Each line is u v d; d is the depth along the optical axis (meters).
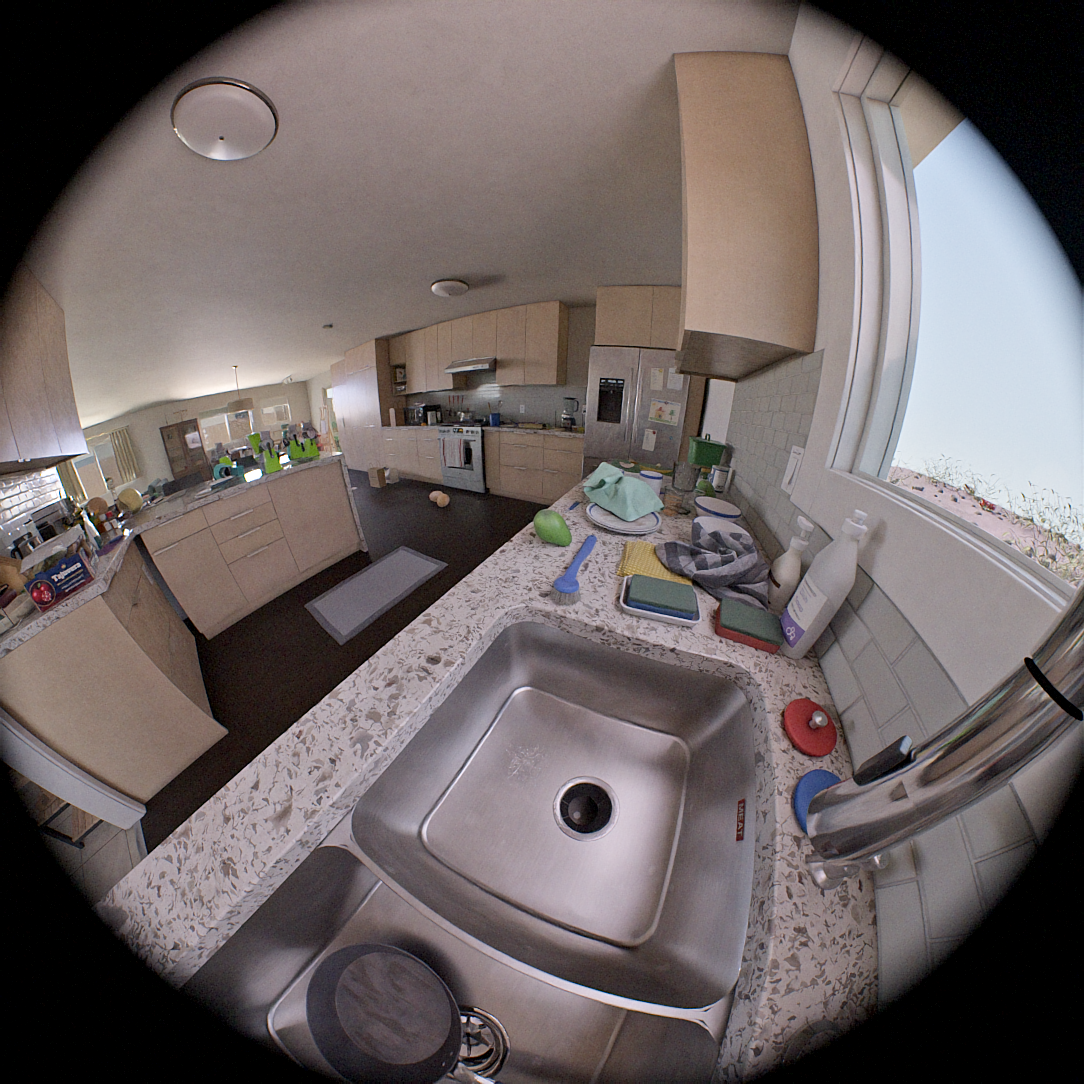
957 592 0.082
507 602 0.422
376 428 3.996
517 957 0.064
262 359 2.645
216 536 0.996
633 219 0.941
